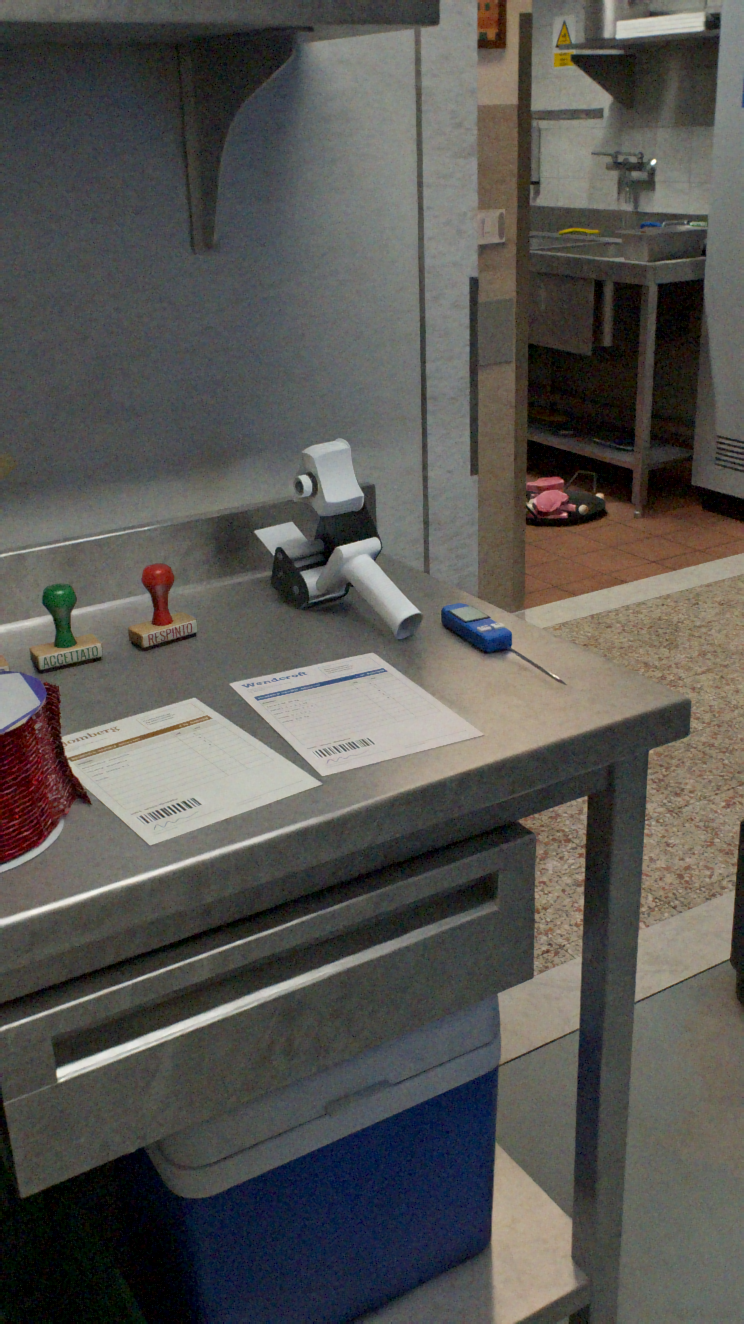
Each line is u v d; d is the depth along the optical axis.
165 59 1.283
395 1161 1.302
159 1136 0.989
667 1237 1.718
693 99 4.938
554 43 5.509
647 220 5.237
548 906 2.443
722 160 4.301
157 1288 1.364
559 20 5.452
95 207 1.292
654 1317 1.604
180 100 1.303
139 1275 1.416
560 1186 1.804
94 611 1.382
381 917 1.077
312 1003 1.029
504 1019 2.141
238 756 1.055
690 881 2.508
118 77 1.264
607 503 4.945
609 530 4.626
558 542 4.513
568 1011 2.155
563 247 5.162
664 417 5.382
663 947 2.313
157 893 0.903
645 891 2.481
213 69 1.255
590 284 4.649
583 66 5.024
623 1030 1.278
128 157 1.294
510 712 1.121
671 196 5.147
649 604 3.921
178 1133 1.160
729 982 2.215
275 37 1.142
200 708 1.144
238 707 1.147
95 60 1.248
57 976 0.920
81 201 1.283
